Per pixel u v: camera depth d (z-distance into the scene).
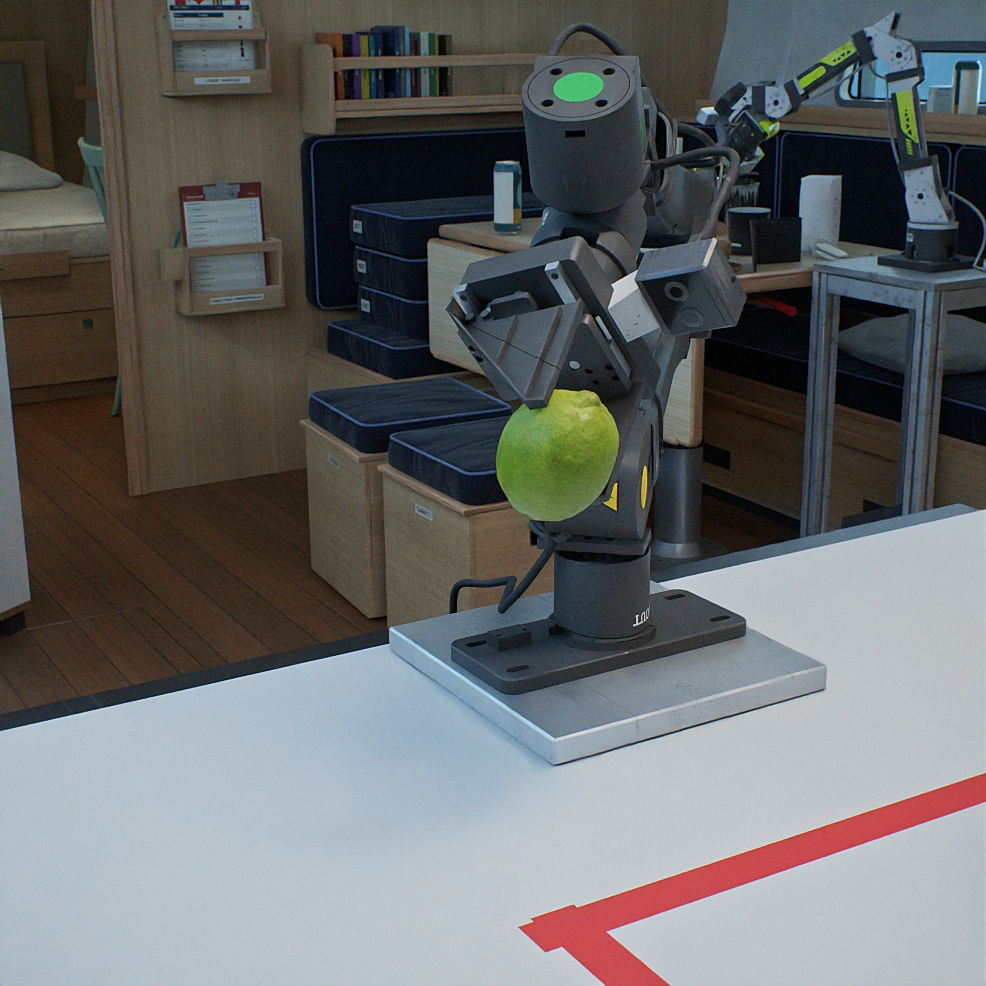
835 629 1.080
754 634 1.027
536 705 0.923
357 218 4.160
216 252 4.099
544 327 0.783
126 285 4.100
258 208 4.200
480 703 0.948
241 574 3.635
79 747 0.914
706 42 4.837
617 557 0.985
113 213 4.035
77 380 5.355
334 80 4.137
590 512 0.937
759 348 3.915
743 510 4.076
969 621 1.092
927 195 2.946
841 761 0.888
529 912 0.740
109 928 0.730
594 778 0.870
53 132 7.231
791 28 4.644
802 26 4.612
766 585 1.166
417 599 3.116
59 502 4.201
